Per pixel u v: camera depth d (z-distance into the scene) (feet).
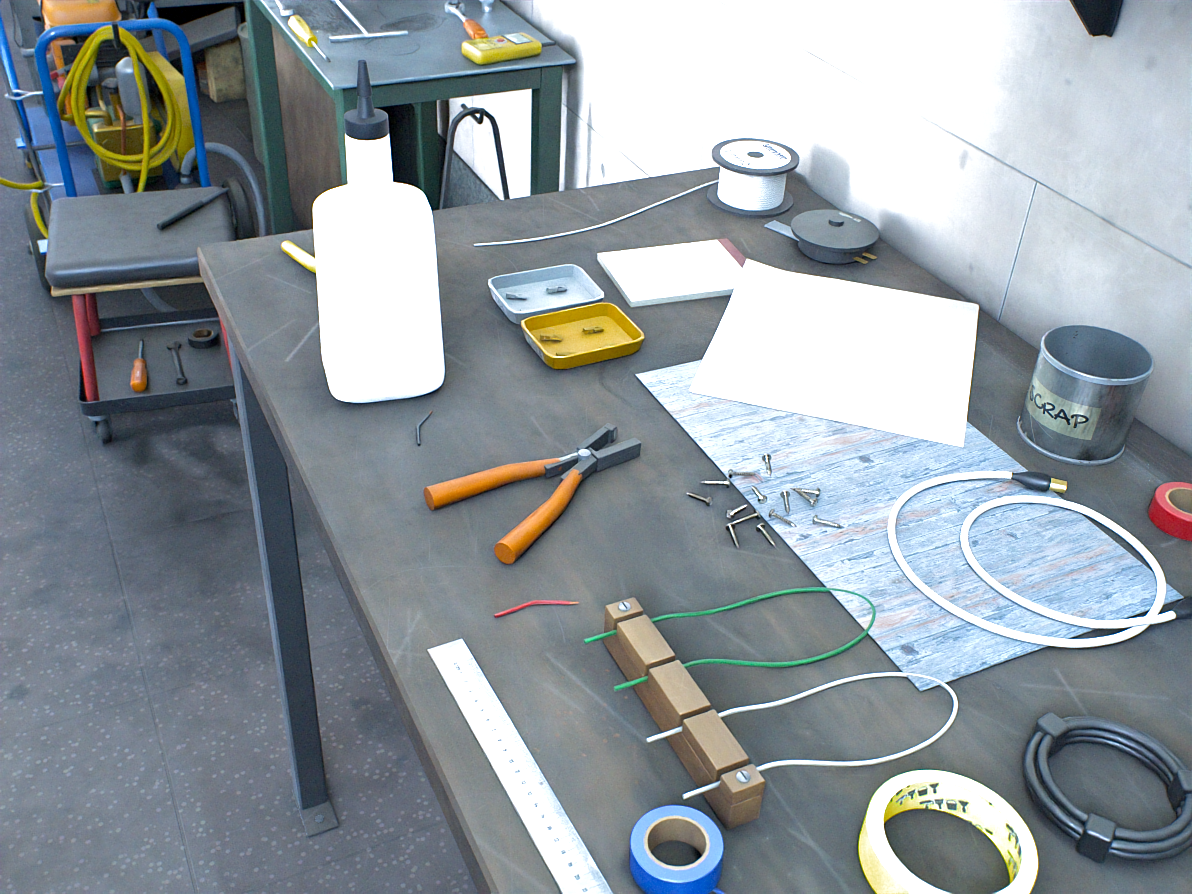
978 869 2.334
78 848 5.552
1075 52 3.591
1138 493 3.317
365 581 2.899
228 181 9.763
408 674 2.667
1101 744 2.589
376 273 3.272
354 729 6.164
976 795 2.375
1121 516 3.233
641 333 3.768
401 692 2.636
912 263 4.360
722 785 2.347
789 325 3.950
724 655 2.755
